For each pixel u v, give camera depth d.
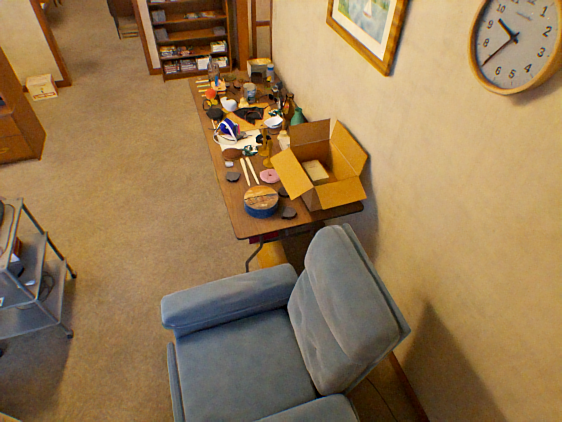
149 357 2.140
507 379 1.269
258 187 2.010
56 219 2.859
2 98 2.948
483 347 1.358
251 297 1.768
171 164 3.359
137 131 3.703
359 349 1.229
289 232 2.838
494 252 1.208
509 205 1.108
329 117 2.275
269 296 1.799
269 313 1.852
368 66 1.710
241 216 1.954
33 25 3.751
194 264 2.607
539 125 0.957
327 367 1.441
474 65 1.072
